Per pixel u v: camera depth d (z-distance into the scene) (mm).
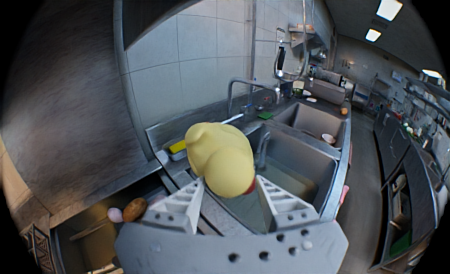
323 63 2644
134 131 432
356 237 720
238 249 56
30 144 114
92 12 147
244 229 320
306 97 1247
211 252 54
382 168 1368
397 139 991
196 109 647
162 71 462
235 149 143
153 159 576
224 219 346
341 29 2526
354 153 1752
